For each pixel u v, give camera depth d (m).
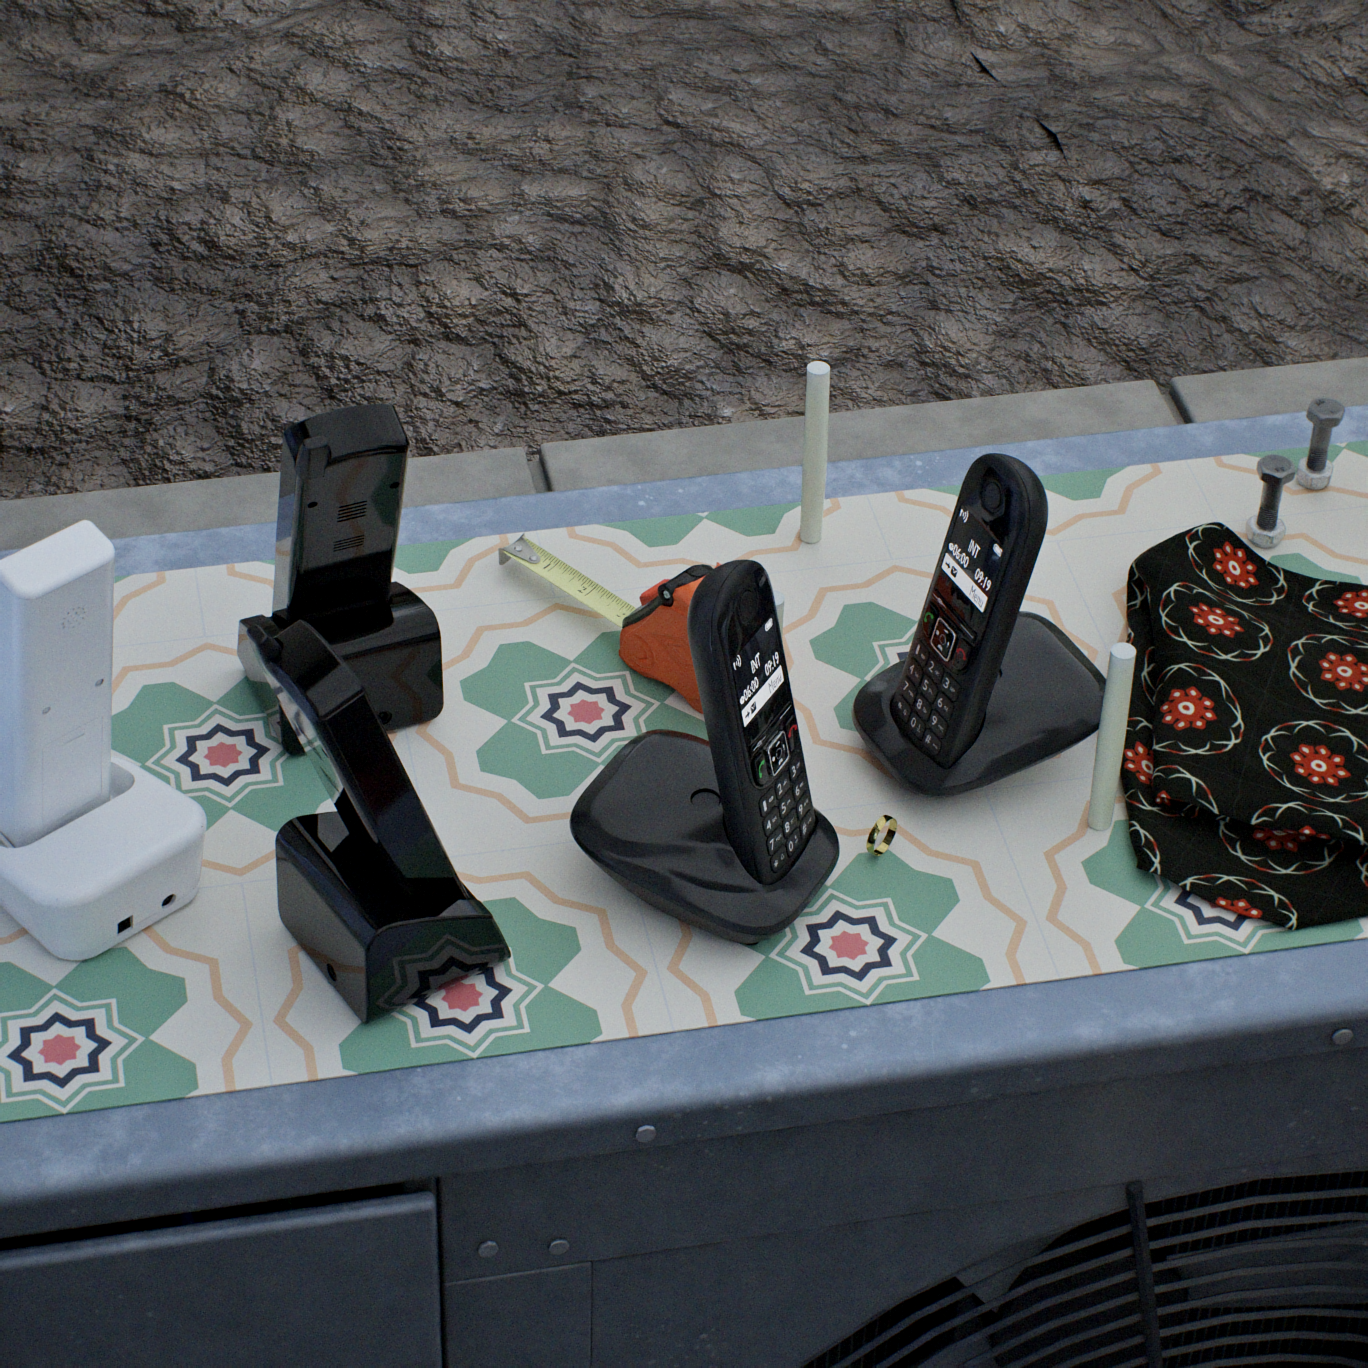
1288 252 4.187
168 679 1.521
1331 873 1.437
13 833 1.395
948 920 1.414
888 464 1.658
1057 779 1.483
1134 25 4.642
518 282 3.805
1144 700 1.506
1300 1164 1.454
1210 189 4.167
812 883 1.400
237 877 1.424
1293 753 1.482
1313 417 1.622
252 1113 1.325
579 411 3.747
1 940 1.393
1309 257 4.214
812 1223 1.411
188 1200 1.313
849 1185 1.399
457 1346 1.417
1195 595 1.541
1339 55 4.607
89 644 1.328
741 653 1.337
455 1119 1.325
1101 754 1.429
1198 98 4.291
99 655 1.338
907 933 1.407
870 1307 1.459
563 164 4.031
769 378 3.815
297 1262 1.341
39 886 1.357
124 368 3.758
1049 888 1.430
